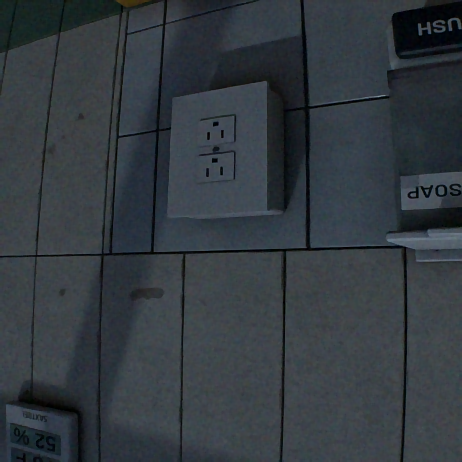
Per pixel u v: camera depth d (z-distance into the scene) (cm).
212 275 48.0
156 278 50.9
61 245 57.5
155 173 53.0
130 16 58.0
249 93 44.1
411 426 38.1
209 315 47.6
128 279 52.5
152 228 52.1
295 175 45.6
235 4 51.4
